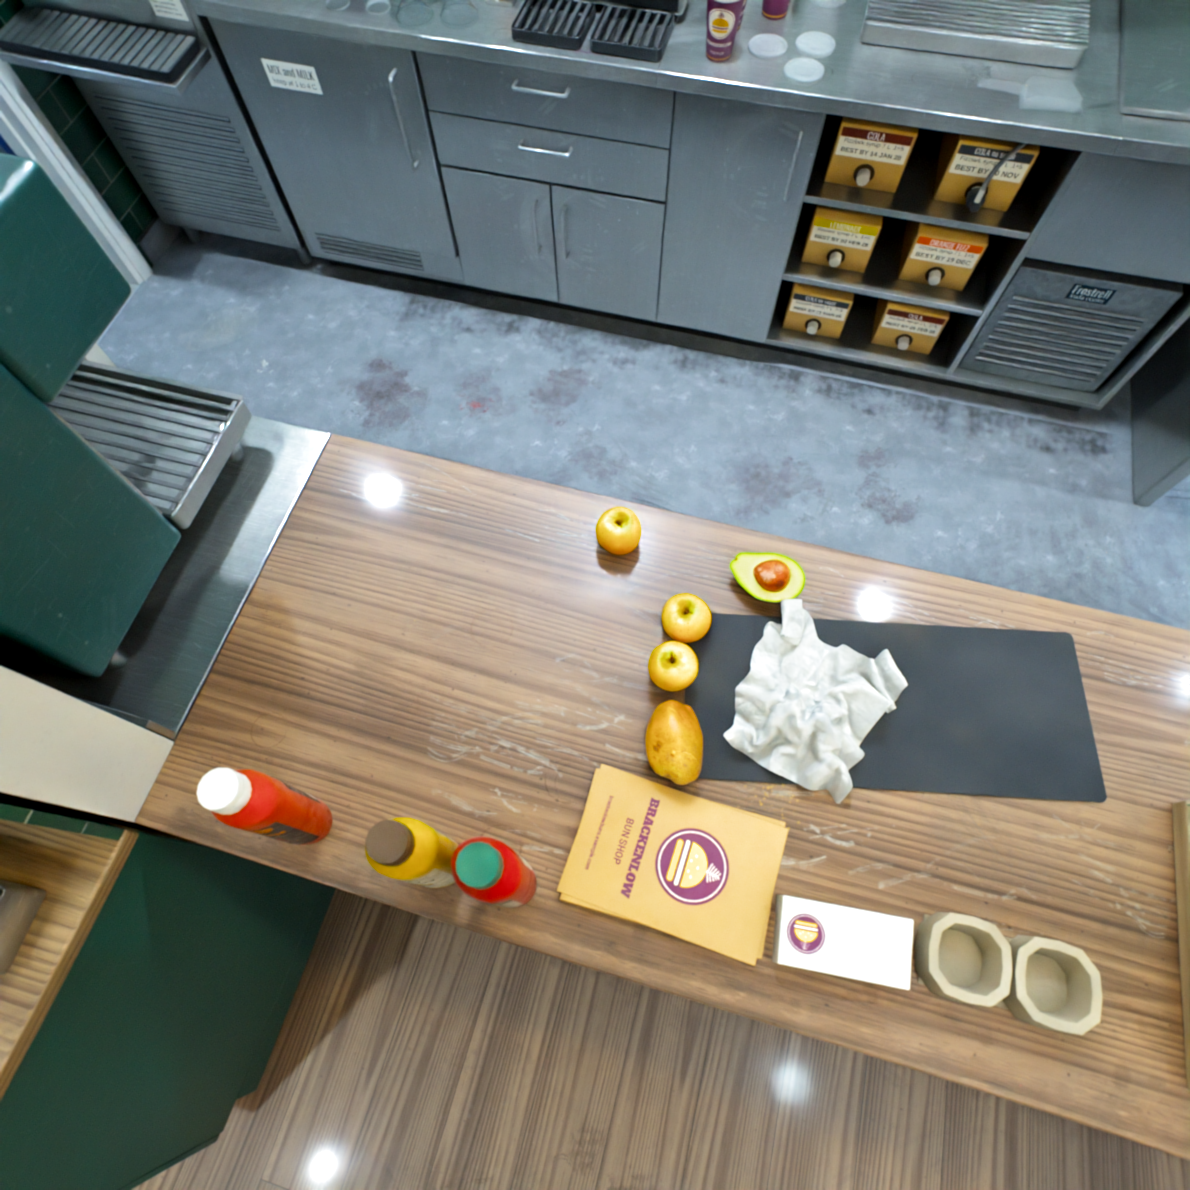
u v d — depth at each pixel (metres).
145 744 1.013
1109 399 2.264
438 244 2.418
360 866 0.995
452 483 1.248
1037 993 0.915
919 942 0.930
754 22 1.816
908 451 2.361
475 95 1.934
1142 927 0.946
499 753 1.057
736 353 2.541
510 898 0.812
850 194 1.954
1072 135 1.629
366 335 2.608
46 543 0.908
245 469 1.268
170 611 1.159
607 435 2.408
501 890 0.783
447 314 2.642
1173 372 2.217
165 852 1.124
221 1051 1.458
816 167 2.001
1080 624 1.121
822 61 1.746
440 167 2.183
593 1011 1.724
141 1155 1.268
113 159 2.508
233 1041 1.498
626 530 1.132
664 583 1.163
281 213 2.517
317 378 2.532
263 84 2.072
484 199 2.217
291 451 1.282
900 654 1.102
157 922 1.147
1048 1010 0.907
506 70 1.853
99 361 1.617
